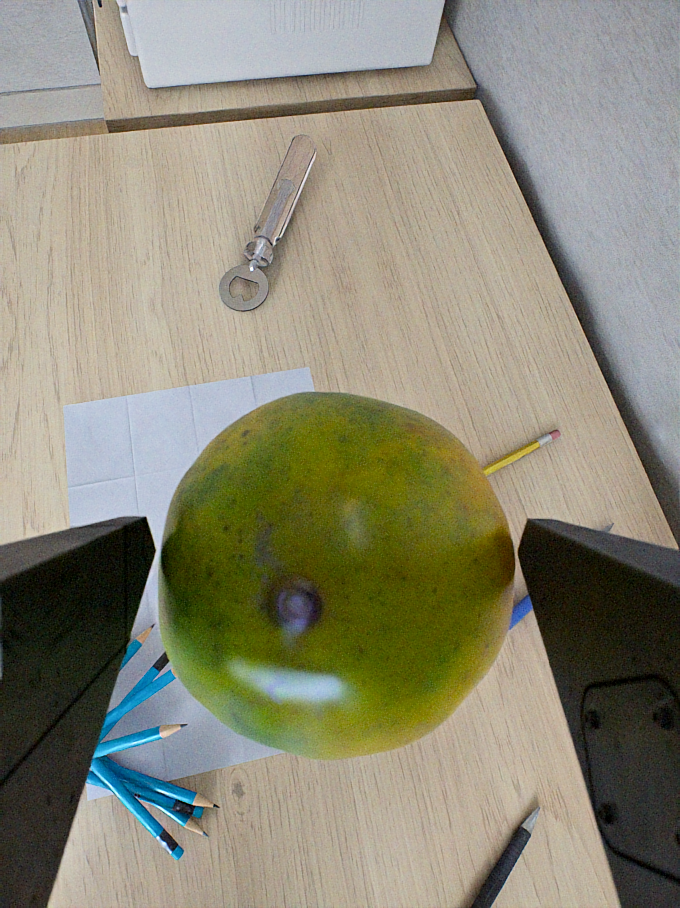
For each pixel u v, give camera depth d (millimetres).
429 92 729
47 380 506
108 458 482
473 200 620
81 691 91
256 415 128
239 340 534
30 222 569
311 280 565
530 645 449
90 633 95
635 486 506
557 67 579
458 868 390
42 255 555
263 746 409
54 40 1433
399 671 105
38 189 586
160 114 680
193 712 415
